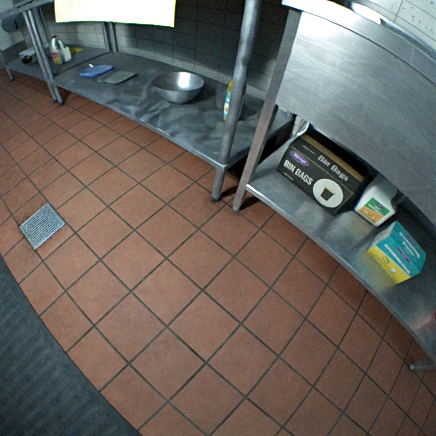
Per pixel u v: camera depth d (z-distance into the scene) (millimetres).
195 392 767
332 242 787
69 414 710
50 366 777
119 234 1009
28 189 1122
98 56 1423
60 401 727
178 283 927
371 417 693
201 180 1138
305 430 698
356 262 757
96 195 1096
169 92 918
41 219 1039
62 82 1205
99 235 1007
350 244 787
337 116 427
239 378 787
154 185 1120
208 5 775
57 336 830
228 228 1029
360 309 886
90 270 941
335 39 283
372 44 234
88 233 1010
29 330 828
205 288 920
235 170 1174
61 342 822
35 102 1541
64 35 1604
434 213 371
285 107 512
